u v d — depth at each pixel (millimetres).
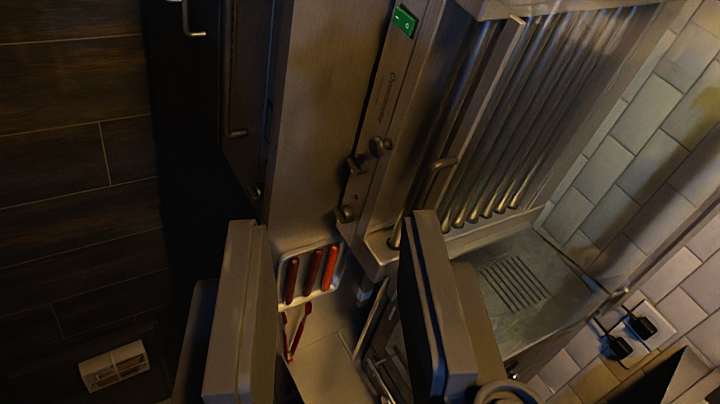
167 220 2006
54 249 1989
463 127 642
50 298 2167
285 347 1323
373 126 816
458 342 88
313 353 1427
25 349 2315
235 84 945
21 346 2288
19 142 1611
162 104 1544
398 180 889
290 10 651
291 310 1235
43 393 2515
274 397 1548
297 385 1357
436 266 100
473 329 99
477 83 712
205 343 96
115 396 2676
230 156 1086
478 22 634
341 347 1457
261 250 103
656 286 1097
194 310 101
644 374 1176
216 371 83
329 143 862
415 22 667
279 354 1383
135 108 1733
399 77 727
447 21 671
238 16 849
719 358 1023
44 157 1691
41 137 1637
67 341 2427
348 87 791
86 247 2067
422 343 96
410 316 110
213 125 1137
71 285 2176
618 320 1197
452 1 650
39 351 2374
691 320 1050
